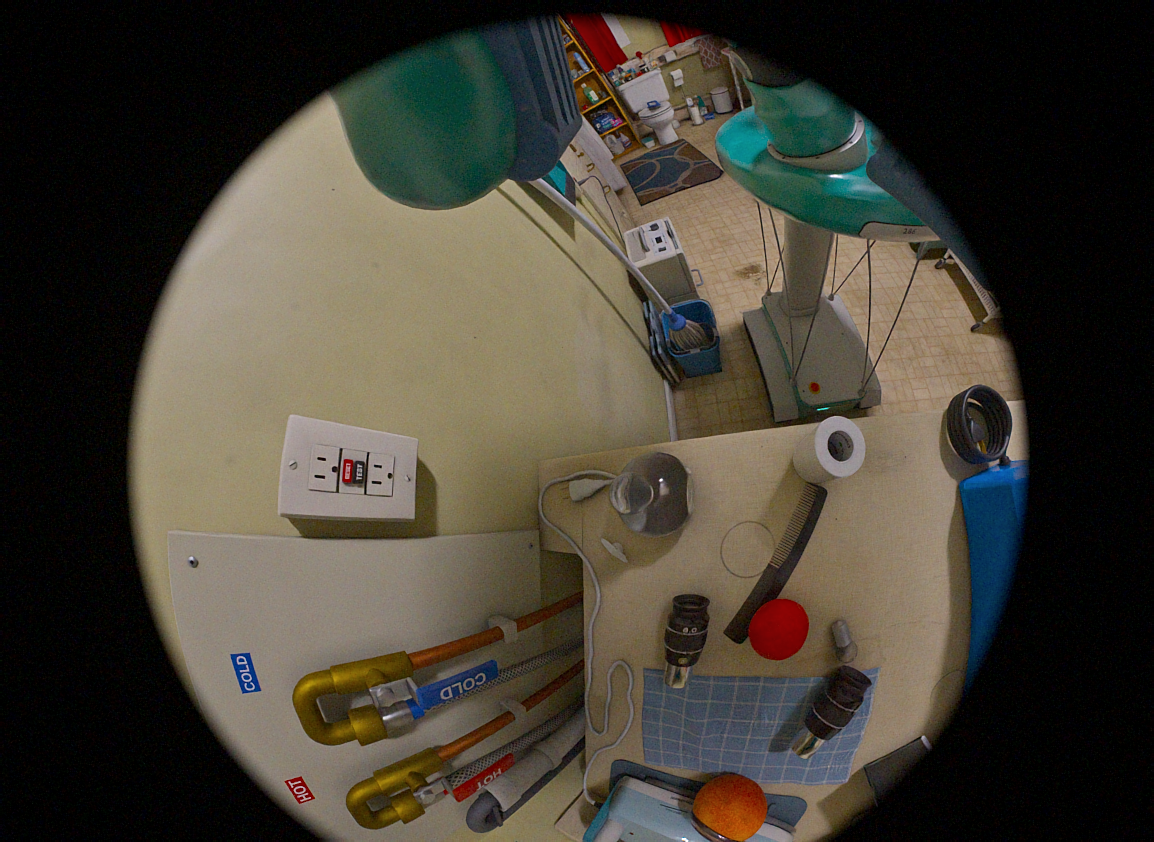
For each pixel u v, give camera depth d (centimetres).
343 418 16.5
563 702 34.9
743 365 99.2
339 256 13.6
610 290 72.5
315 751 6.1
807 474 16.5
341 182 10.5
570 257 53.0
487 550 27.1
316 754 6.0
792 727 12.8
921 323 40.8
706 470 24.5
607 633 28.2
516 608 29.1
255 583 7.9
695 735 18.3
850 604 13.6
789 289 57.9
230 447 7.9
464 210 26.2
